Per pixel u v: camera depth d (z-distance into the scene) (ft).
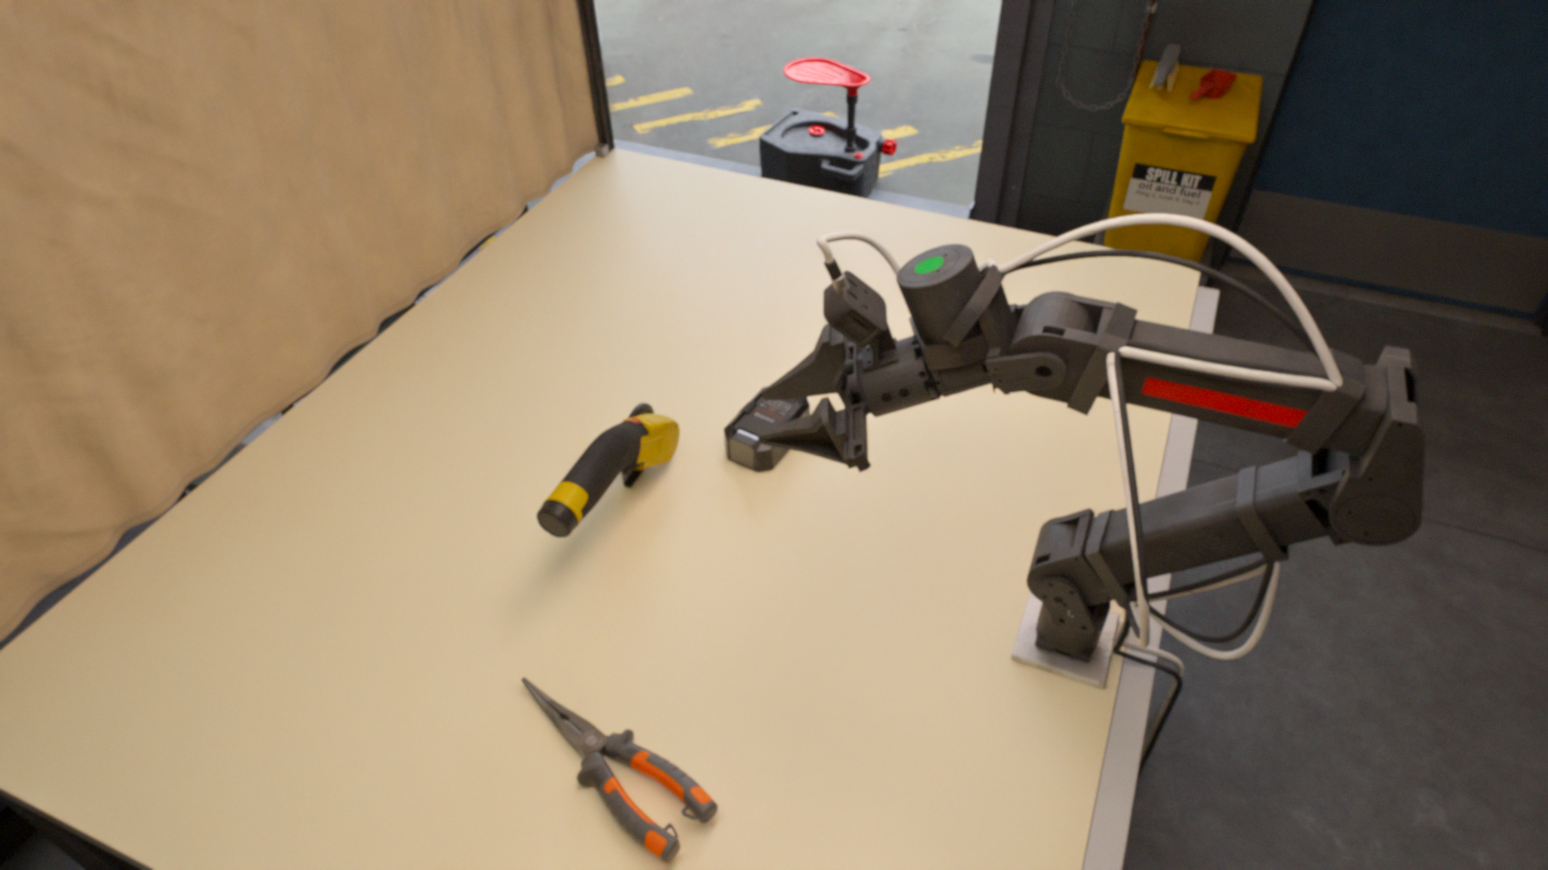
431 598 3.321
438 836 2.715
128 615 3.281
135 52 3.106
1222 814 5.729
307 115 3.796
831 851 2.675
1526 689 6.328
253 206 3.641
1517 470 7.783
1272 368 2.168
